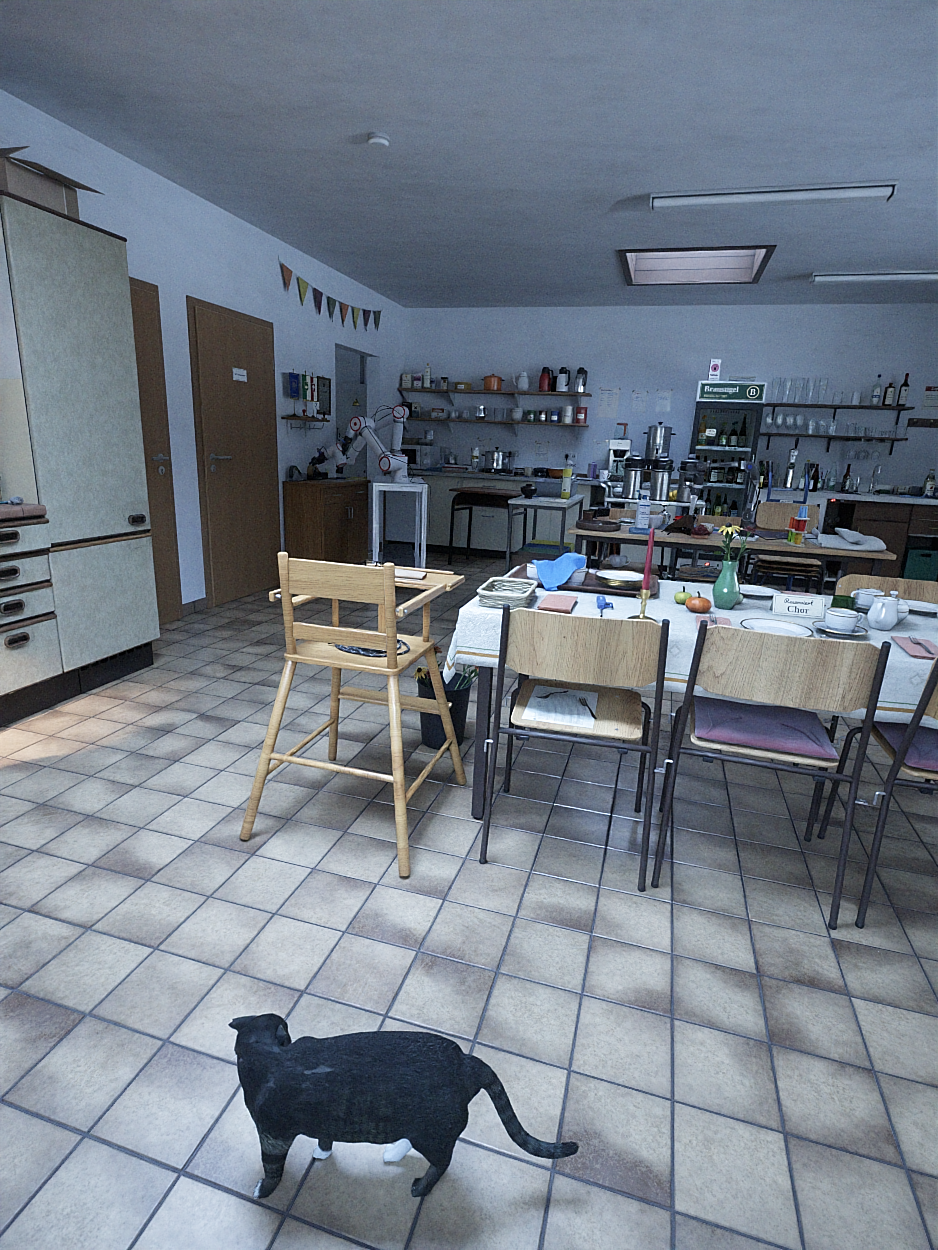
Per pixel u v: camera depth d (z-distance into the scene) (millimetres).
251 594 5175
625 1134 1226
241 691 3235
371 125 3113
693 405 6833
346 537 5858
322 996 1499
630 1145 1207
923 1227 1100
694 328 6657
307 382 5444
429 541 7406
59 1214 1061
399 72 2652
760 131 2998
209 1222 1060
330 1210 1084
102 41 2533
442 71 2631
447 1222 1075
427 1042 1070
